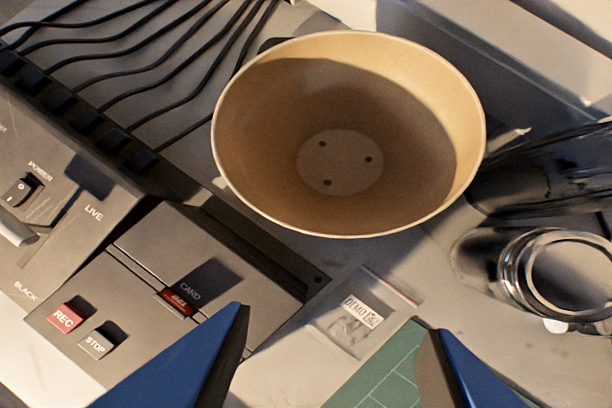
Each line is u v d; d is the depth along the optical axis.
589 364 0.316
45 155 0.286
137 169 0.303
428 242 0.337
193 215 0.281
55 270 0.297
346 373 0.321
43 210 0.292
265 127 0.307
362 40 0.251
